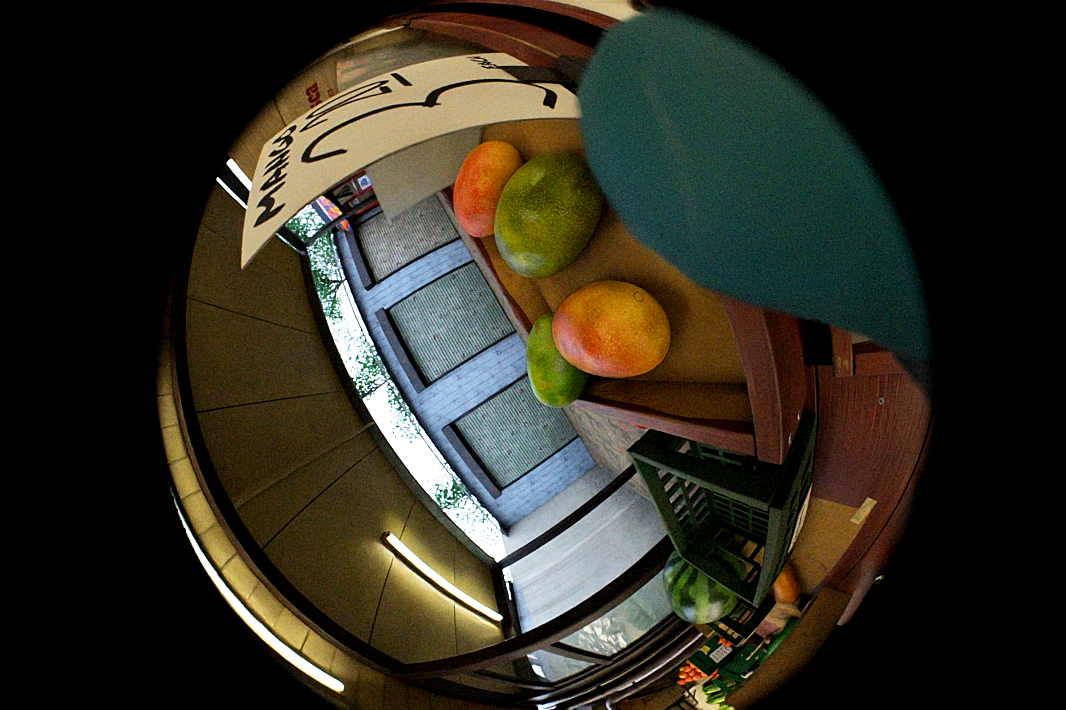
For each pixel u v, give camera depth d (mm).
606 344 141
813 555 116
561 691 474
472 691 343
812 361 116
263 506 344
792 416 75
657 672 617
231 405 354
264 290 743
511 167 160
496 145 144
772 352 64
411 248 3871
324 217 2612
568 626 431
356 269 3529
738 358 123
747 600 146
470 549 1916
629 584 494
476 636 890
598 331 140
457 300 4212
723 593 224
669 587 308
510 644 409
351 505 945
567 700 430
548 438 4786
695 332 147
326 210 2467
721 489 142
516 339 4606
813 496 131
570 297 173
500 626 1183
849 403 81
